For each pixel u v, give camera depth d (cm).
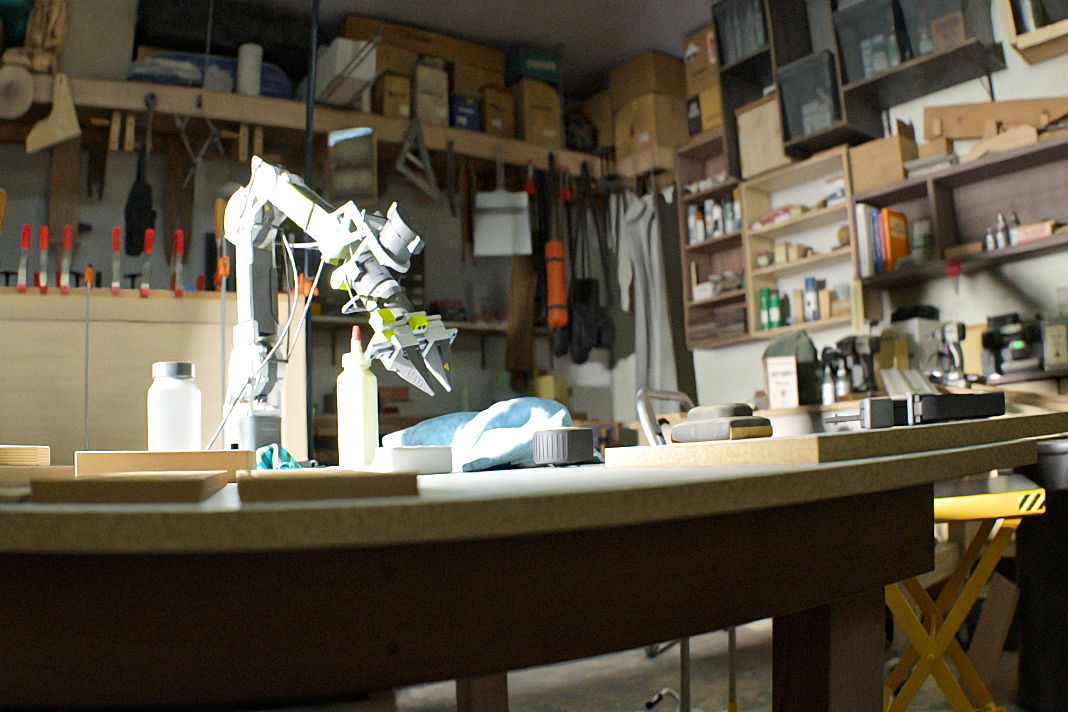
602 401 562.4
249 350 134.8
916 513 74.4
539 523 46.8
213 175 416.7
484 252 447.6
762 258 442.5
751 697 266.1
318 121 391.7
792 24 414.3
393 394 461.6
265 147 431.7
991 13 329.9
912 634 148.6
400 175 481.2
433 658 52.3
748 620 63.9
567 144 500.4
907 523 73.7
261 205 134.9
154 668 44.3
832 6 369.8
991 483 159.7
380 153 465.2
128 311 209.3
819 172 414.0
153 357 212.9
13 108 297.5
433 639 52.4
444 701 287.1
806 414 281.0
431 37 452.3
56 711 69.4
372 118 409.6
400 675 51.2
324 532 42.3
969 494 142.6
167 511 39.3
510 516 46.2
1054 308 310.0
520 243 450.5
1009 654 258.6
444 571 53.2
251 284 135.2
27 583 41.1
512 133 461.7
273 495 44.3
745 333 435.7
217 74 377.9
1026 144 298.7
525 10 444.3
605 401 564.0
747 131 428.4
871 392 305.4
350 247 126.6
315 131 392.9
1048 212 310.9
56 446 195.6
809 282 405.0
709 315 457.6
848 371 356.4
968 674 171.4
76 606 42.4
